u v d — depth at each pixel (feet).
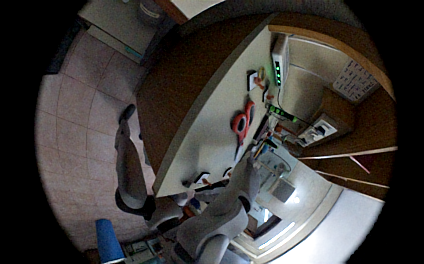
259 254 3.266
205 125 0.437
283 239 3.131
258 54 0.443
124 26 0.278
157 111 0.635
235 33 0.471
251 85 0.516
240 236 4.908
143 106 0.950
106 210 1.520
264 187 5.647
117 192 0.452
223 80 0.376
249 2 0.367
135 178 0.644
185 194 1.236
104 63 0.753
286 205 4.352
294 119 0.737
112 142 1.643
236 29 0.490
